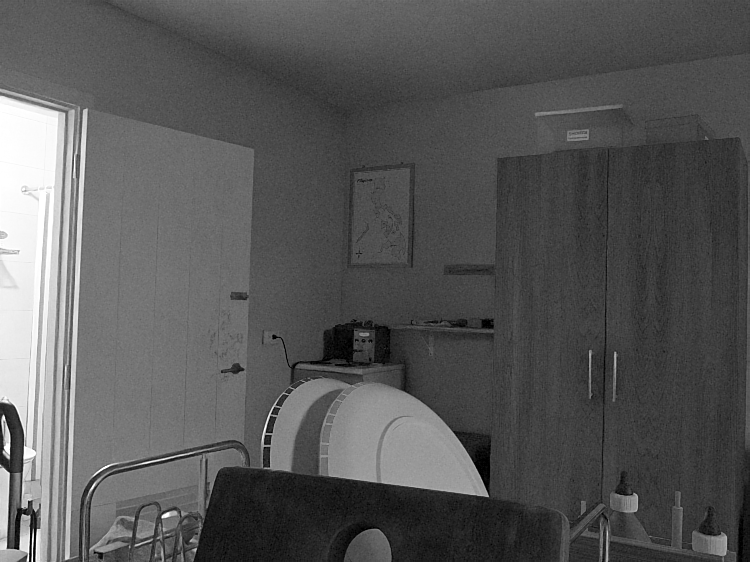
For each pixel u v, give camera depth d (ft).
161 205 9.077
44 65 8.055
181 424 9.313
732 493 8.035
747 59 9.815
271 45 10.163
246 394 11.089
